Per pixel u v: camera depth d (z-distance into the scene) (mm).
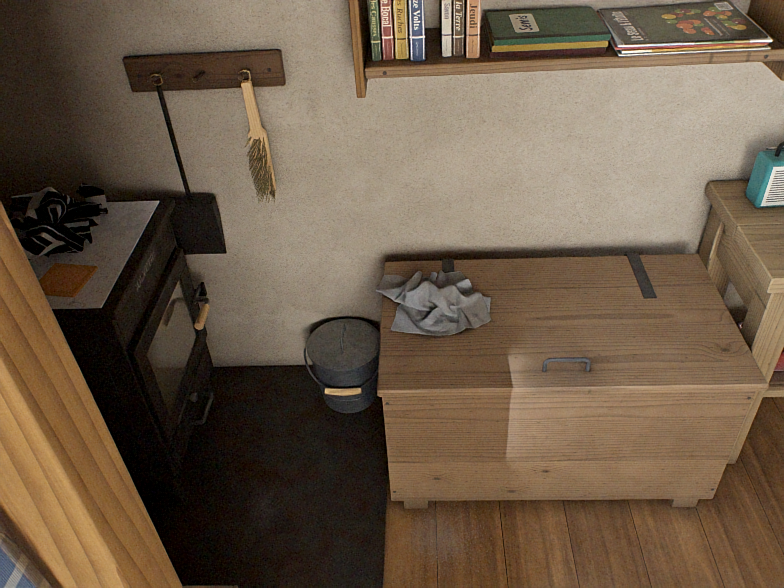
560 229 1834
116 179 1779
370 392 1987
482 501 1762
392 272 1765
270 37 1539
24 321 453
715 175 1718
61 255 1500
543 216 1811
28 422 461
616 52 1338
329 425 1978
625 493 1679
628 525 1686
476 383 1450
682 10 1424
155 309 1548
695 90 1584
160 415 1562
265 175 1673
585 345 1520
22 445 476
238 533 1724
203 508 1786
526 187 1757
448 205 1798
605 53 1338
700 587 1557
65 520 533
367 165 1732
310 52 1557
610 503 1736
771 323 1498
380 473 1840
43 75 1610
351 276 1952
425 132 1672
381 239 1870
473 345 1540
